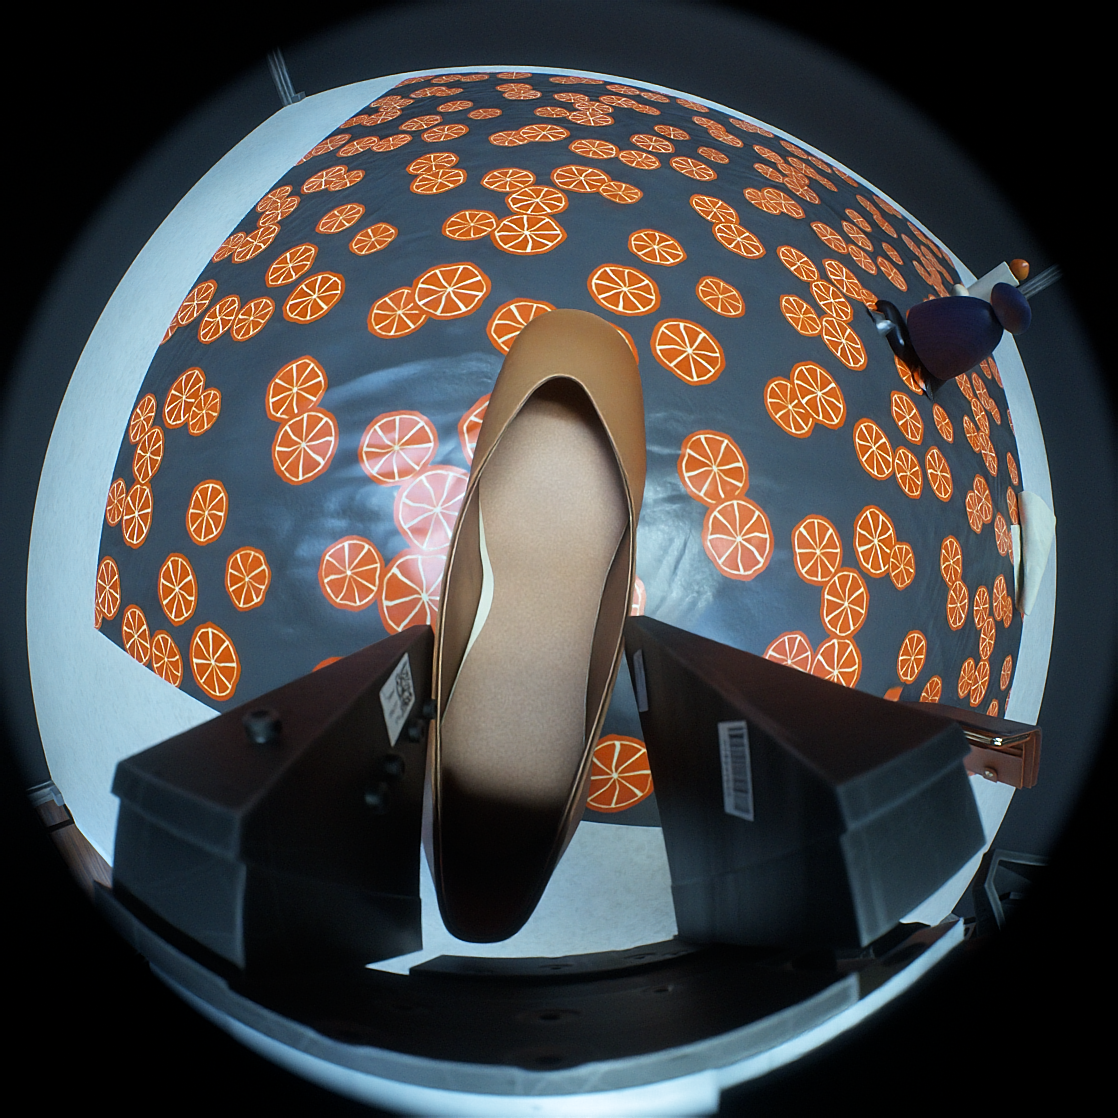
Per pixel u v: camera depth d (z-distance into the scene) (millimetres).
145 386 175
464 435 190
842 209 243
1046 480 255
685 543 194
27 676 123
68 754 133
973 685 208
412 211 200
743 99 230
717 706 57
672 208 215
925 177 183
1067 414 192
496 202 205
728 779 50
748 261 216
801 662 194
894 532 207
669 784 76
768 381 206
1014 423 248
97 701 151
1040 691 226
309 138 206
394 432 187
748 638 193
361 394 188
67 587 154
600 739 183
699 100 252
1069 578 212
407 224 199
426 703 96
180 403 177
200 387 180
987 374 246
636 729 185
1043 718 210
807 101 182
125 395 173
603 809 180
